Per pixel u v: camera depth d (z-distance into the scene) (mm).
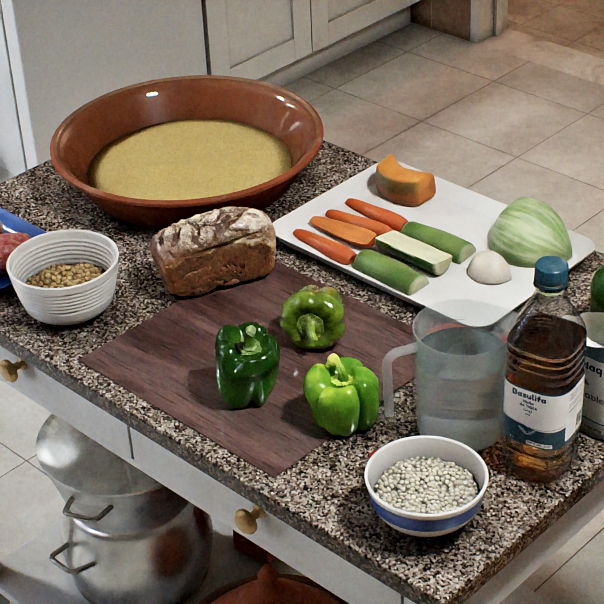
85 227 2224
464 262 2101
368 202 2248
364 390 1757
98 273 2036
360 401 1763
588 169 3930
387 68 4482
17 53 3555
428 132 4133
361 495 1708
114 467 2321
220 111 2453
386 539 1647
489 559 1614
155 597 2448
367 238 2129
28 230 2197
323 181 2312
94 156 2363
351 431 1779
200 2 3930
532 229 2069
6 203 2293
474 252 2118
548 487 1707
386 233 2129
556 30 4668
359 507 1692
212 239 2003
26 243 2032
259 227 2029
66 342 1981
